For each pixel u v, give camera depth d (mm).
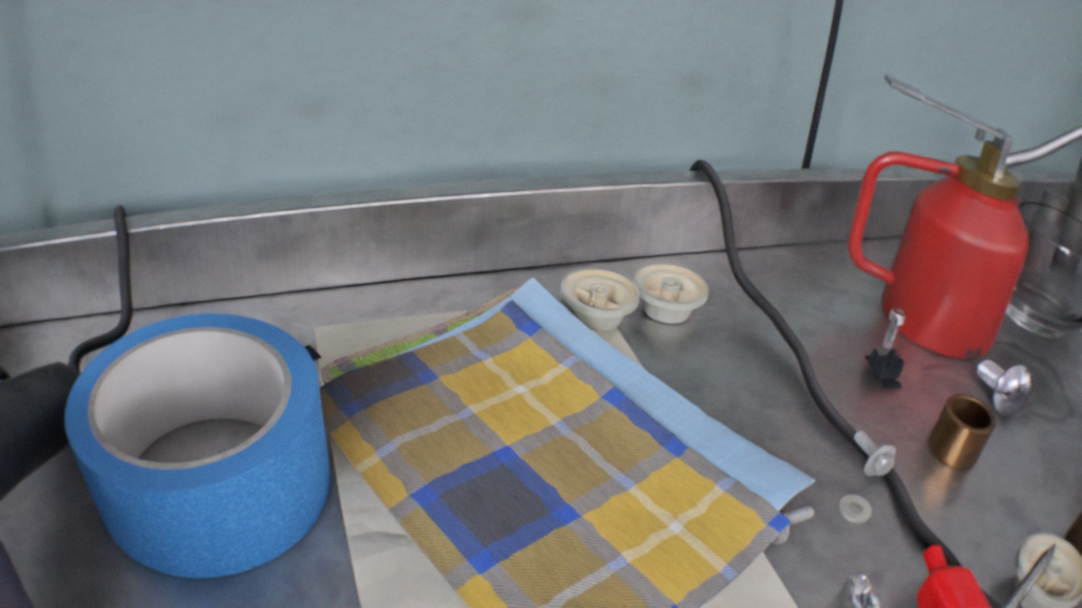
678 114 546
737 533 262
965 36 579
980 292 379
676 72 526
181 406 312
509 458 293
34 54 379
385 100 477
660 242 468
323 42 443
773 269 473
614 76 515
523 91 502
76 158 427
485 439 300
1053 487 313
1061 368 403
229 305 398
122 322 347
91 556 250
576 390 328
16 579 183
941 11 557
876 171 396
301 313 397
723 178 460
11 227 433
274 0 418
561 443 302
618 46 502
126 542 246
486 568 250
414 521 267
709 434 308
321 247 402
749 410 357
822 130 592
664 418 318
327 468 294
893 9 544
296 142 474
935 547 261
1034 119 665
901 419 356
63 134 415
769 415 354
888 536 290
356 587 259
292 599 251
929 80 595
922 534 284
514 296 376
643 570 251
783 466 288
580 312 389
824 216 497
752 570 275
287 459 252
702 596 243
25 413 229
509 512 270
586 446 301
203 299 396
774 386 373
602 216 445
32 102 395
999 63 608
